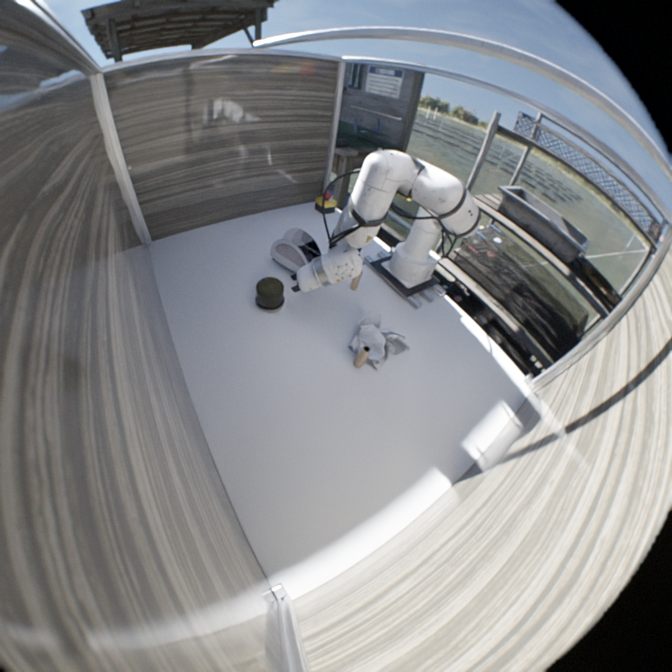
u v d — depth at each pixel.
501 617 0.071
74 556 0.051
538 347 0.945
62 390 0.093
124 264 0.336
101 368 0.145
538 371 1.301
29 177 0.099
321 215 1.032
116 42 1.756
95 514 0.075
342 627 0.177
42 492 0.055
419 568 0.219
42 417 0.072
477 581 0.131
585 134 0.195
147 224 0.843
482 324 1.548
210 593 0.124
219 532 0.236
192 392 0.538
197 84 0.570
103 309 0.187
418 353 0.608
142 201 0.773
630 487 0.054
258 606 0.194
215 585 0.140
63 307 0.119
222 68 0.559
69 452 0.079
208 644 0.077
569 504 0.117
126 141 0.606
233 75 0.588
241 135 0.757
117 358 0.182
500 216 0.926
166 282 0.756
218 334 0.636
